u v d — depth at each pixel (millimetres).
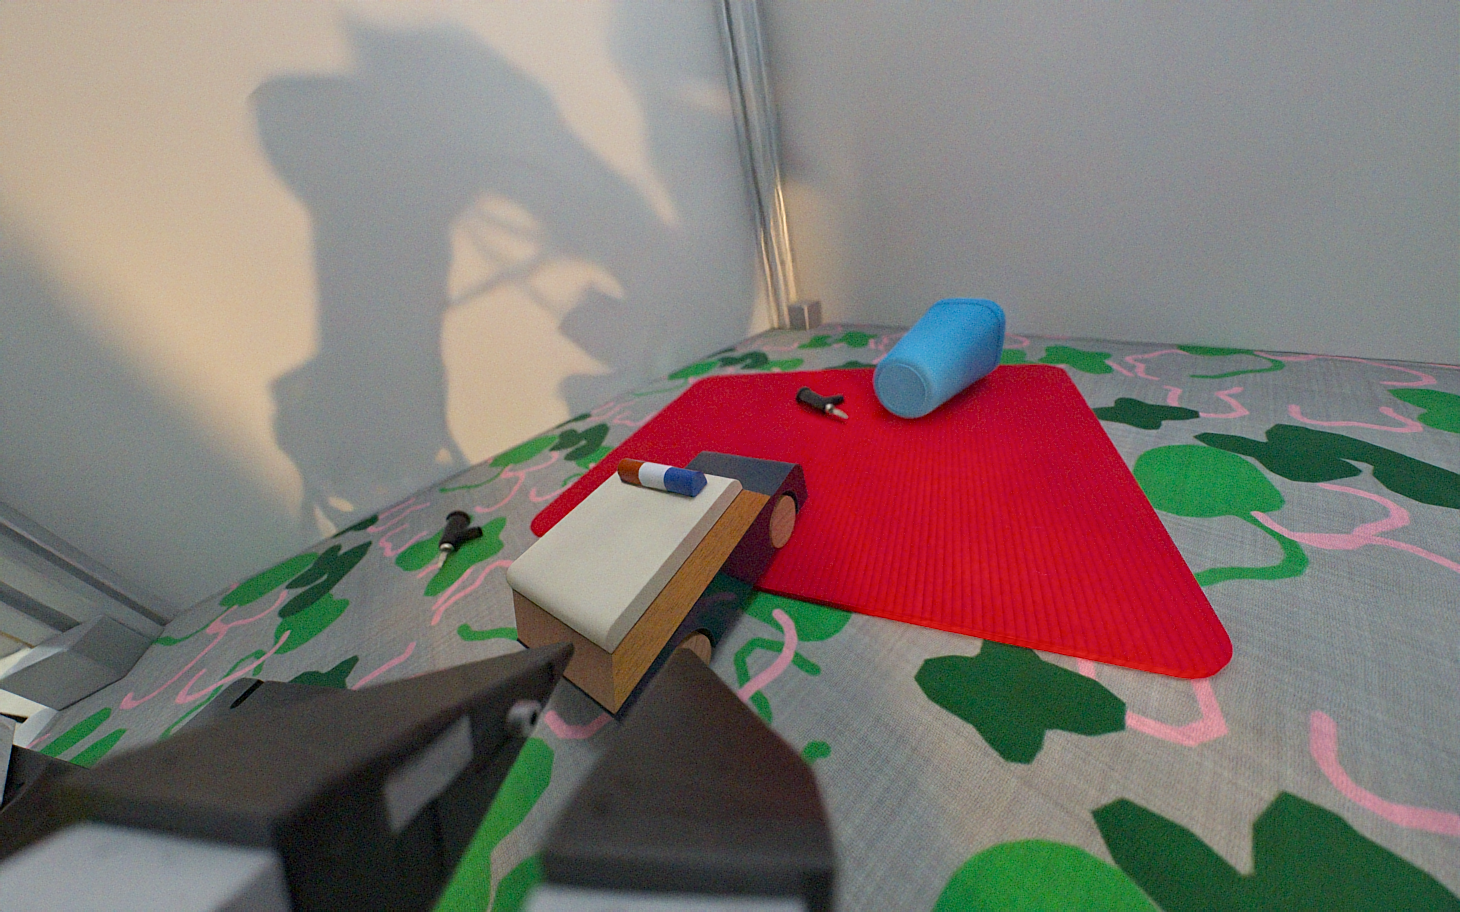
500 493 317
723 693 61
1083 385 264
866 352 414
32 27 162
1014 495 184
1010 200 321
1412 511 129
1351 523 132
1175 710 101
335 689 163
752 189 478
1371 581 114
